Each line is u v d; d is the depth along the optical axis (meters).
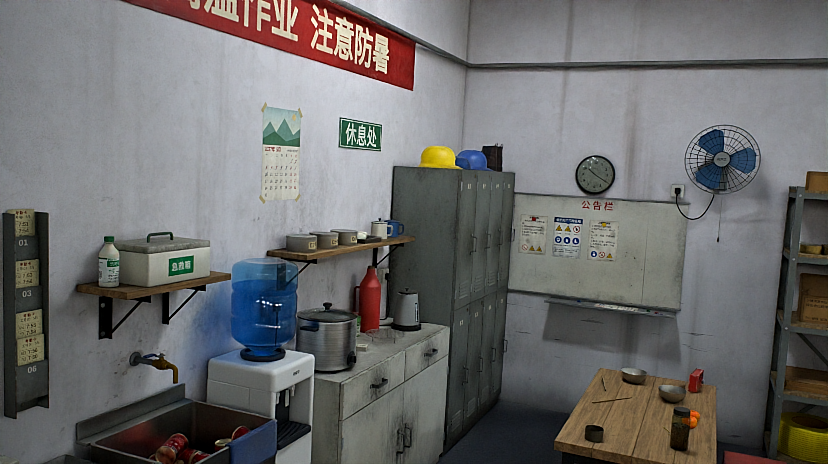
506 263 5.171
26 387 2.013
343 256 3.796
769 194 4.548
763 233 4.578
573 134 5.037
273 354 2.871
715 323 4.737
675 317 4.840
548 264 5.166
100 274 2.162
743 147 4.442
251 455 2.361
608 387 3.480
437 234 4.180
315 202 3.480
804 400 4.098
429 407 3.929
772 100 4.502
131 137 2.354
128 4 2.293
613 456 2.654
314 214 3.481
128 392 2.441
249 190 2.977
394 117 4.236
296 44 3.199
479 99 5.307
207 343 2.810
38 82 2.017
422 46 4.532
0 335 1.976
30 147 2.011
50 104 2.059
